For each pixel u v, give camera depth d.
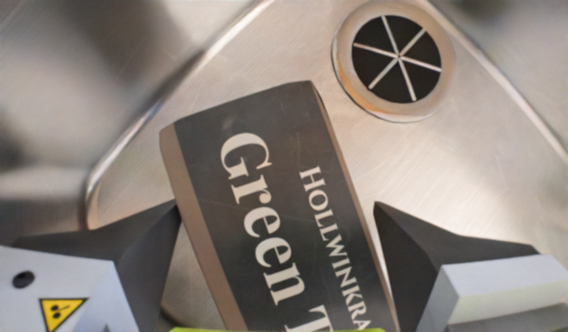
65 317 0.051
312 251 0.116
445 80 0.207
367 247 0.118
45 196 0.142
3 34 0.073
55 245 0.073
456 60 0.209
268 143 0.117
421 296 0.085
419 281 0.087
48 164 0.136
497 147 0.209
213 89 0.194
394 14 0.208
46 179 0.140
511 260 0.077
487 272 0.073
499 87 0.212
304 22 0.202
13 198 0.119
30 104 0.102
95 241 0.079
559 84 0.176
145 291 0.087
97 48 0.115
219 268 0.112
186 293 0.183
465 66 0.211
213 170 0.115
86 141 0.154
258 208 0.115
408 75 0.205
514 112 0.212
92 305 0.058
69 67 0.108
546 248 0.208
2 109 0.090
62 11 0.087
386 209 0.125
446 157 0.205
